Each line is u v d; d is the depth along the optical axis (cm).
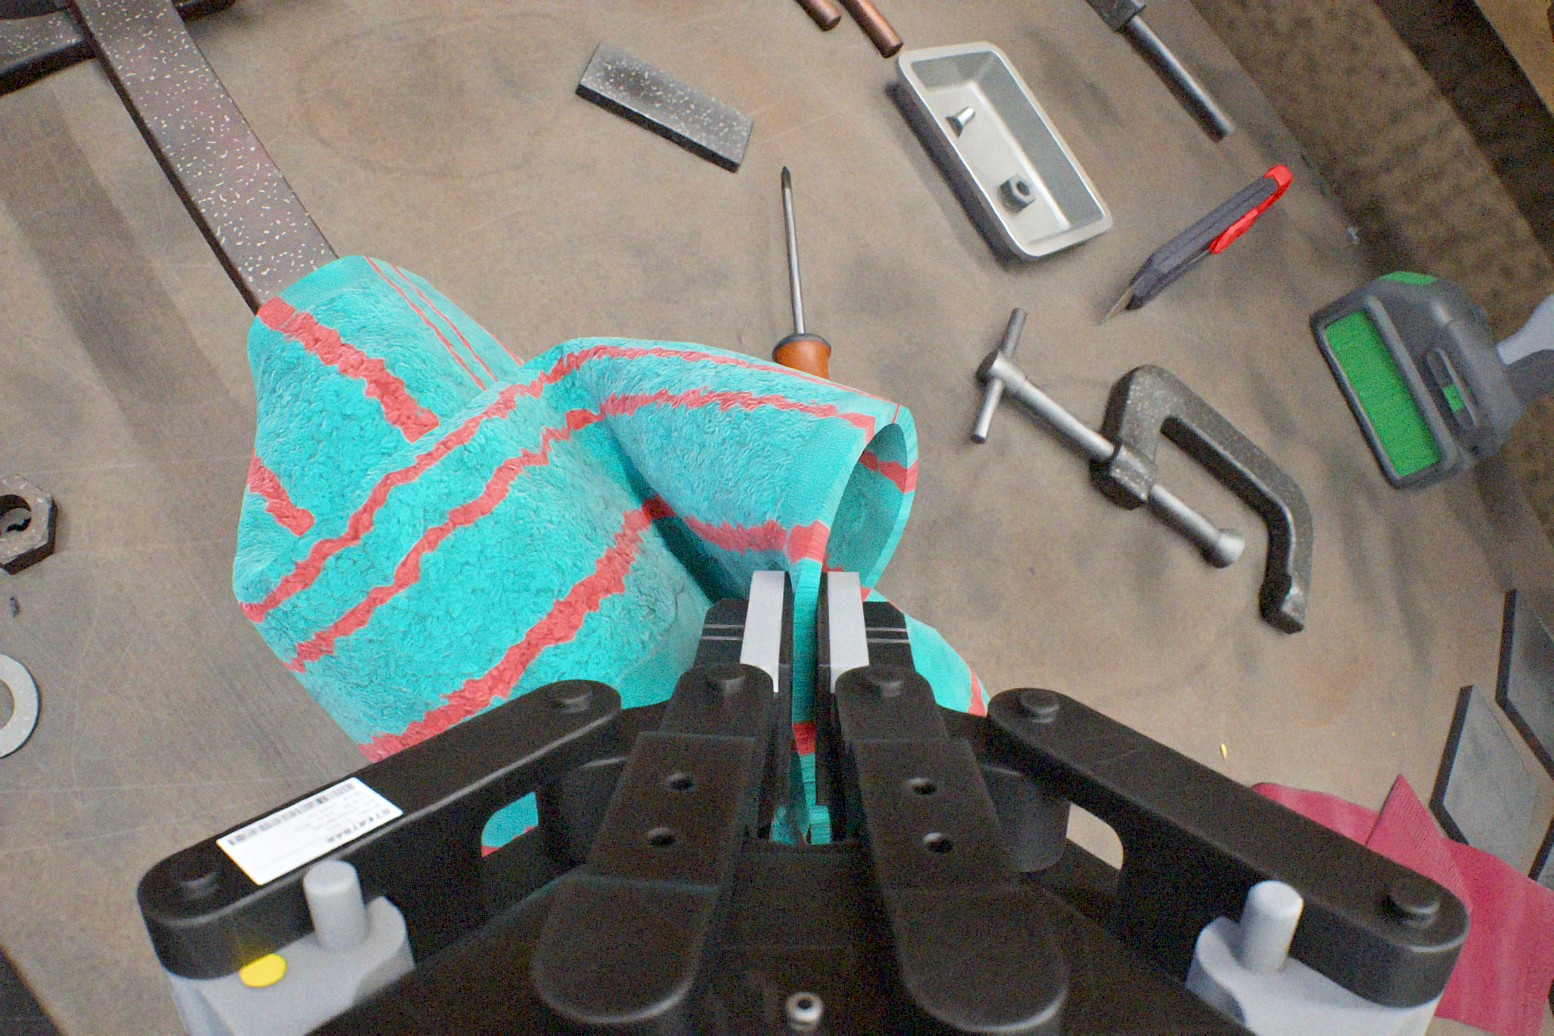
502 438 19.2
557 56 32.2
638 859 8.5
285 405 19.4
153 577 21.6
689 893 7.7
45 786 19.1
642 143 32.5
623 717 12.7
